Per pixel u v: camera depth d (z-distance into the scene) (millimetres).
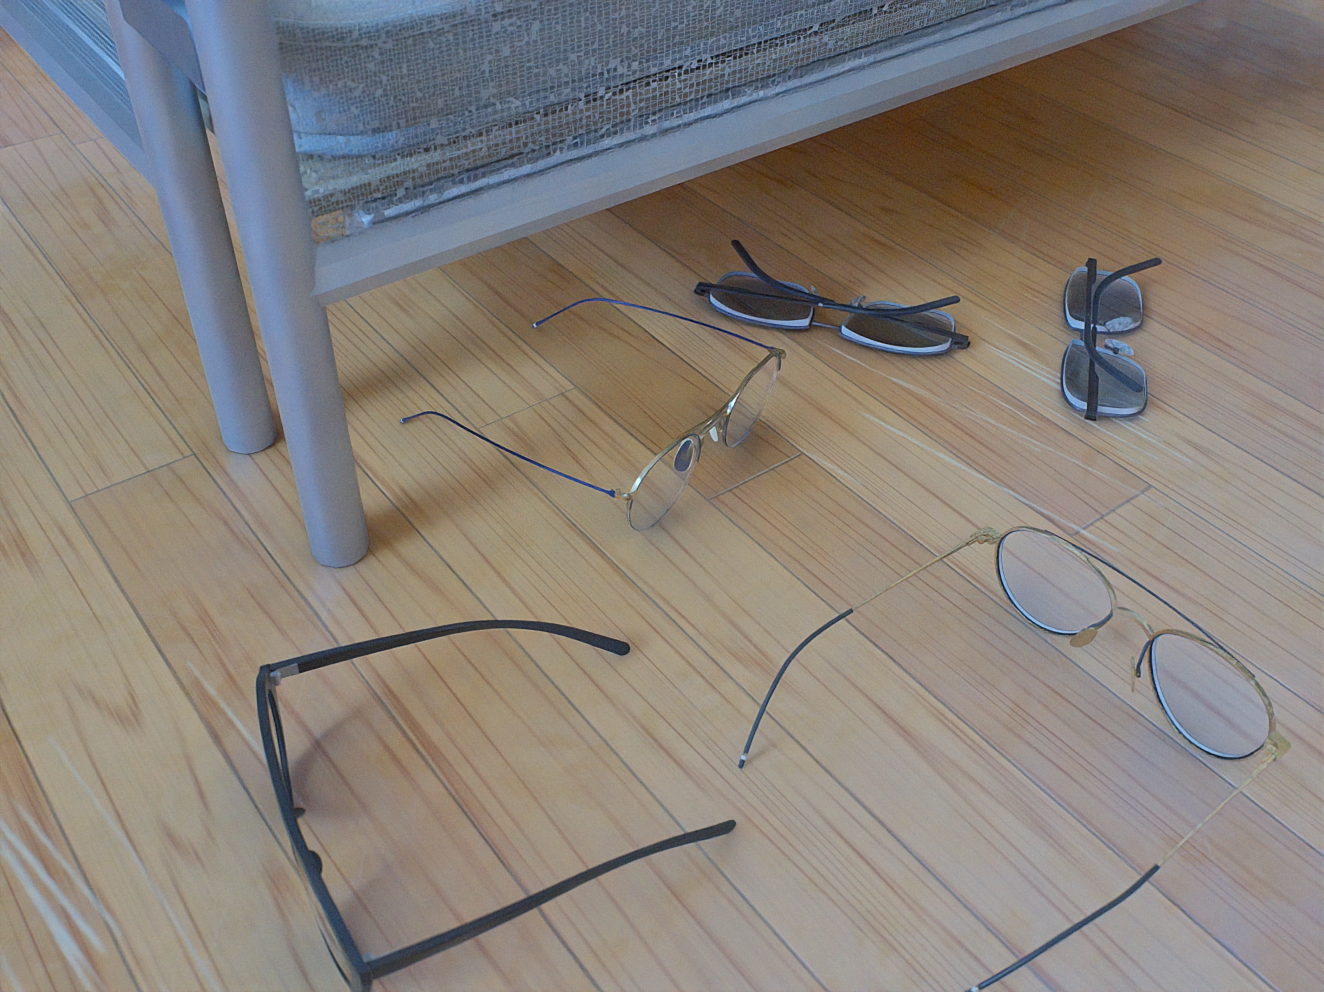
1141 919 424
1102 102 893
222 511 561
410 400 623
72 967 403
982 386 642
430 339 662
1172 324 687
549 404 623
